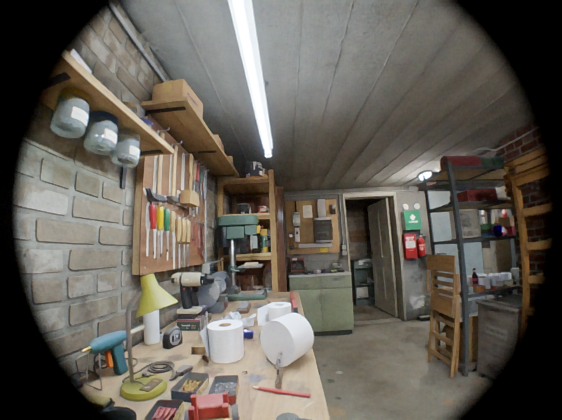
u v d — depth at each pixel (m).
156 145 0.778
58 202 0.538
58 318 0.500
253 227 1.686
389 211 4.262
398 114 1.655
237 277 2.439
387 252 4.040
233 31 0.940
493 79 1.195
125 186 0.818
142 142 0.746
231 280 1.660
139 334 0.847
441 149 2.312
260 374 0.612
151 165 0.942
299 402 0.481
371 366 2.237
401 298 3.639
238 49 1.043
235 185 2.161
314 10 0.852
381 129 1.885
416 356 2.327
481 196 2.133
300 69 1.194
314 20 0.900
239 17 0.522
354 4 0.823
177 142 1.195
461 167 2.053
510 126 1.748
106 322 0.680
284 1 0.813
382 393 1.761
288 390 0.531
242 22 0.537
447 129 1.874
